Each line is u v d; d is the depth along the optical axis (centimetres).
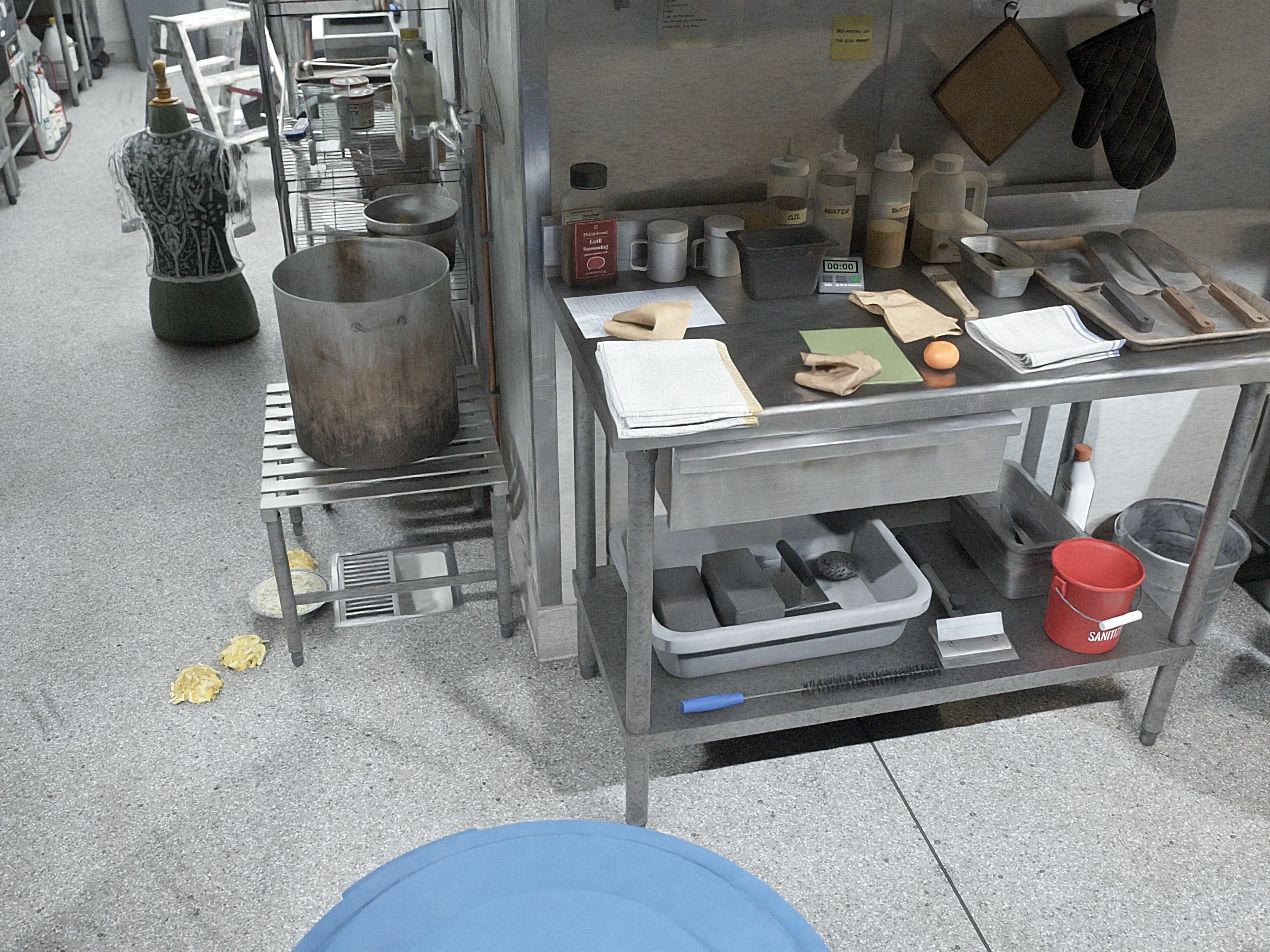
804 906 209.8
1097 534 286.5
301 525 305.7
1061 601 224.8
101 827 222.9
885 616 219.0
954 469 187.6
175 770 235.9
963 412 181.9
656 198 219.1
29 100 559.1
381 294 270.9
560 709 252.5
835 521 252.3
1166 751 242.9
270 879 213.4
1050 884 214.0
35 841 219.7
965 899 211.1
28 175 563.2
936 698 219.9
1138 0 216.3
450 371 257.2
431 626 275.8
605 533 254.2
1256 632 276.2
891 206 214.6
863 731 247.6
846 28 211.0
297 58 613.0
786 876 215.4
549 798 231.1
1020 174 233.7
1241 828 225.1
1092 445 273.1
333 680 259.5
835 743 244.6
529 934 115.7
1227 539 270.8
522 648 269.5
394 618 278.1
